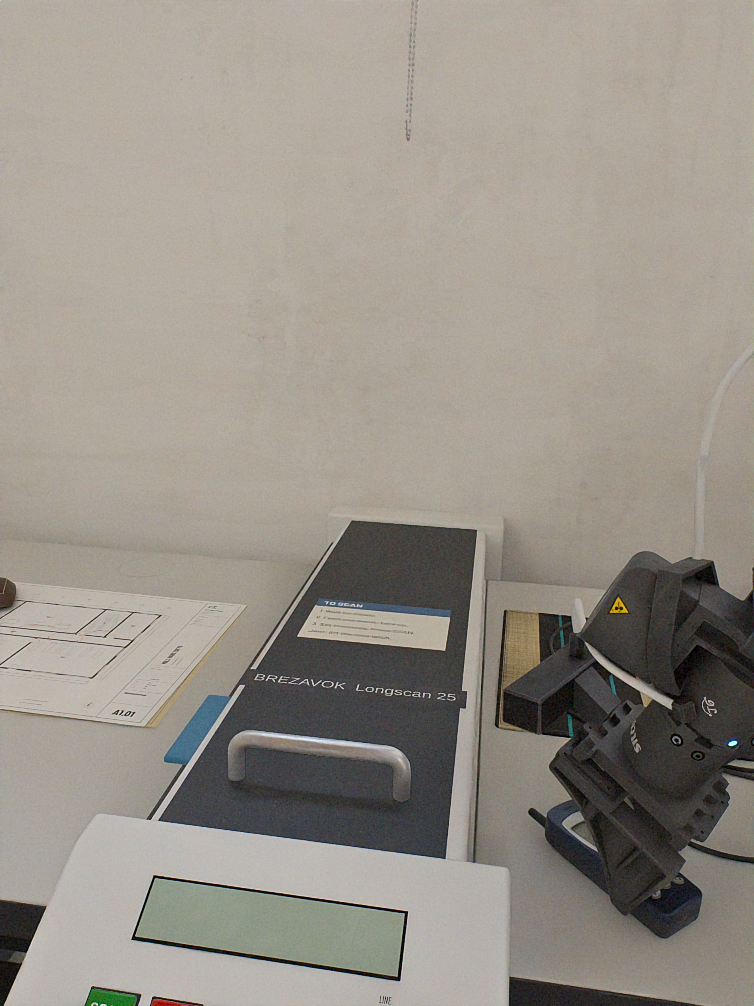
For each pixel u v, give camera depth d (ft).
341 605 2.796
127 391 4.101
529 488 3.922
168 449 4.156
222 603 3.408
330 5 3.463
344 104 3.565
